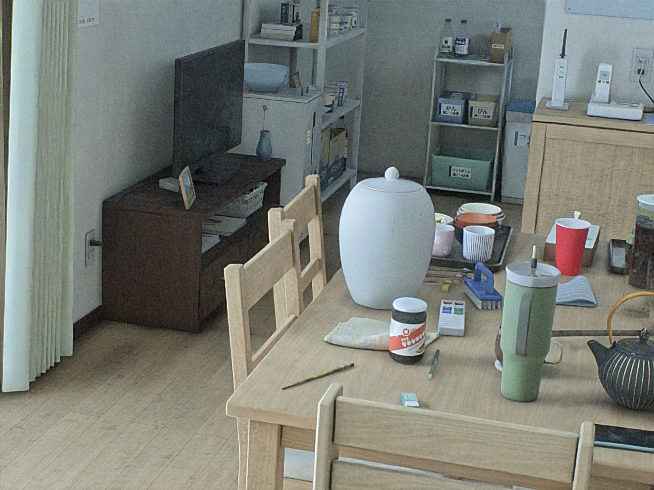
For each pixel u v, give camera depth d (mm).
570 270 3041
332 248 5819
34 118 3678
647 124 4369
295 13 6347
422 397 2244
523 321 2147
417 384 2304
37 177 3787
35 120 3681
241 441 2612
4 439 3637
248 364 2566
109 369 4209
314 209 3370
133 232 4552
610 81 4489
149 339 4510
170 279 4564
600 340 2601
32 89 3651
